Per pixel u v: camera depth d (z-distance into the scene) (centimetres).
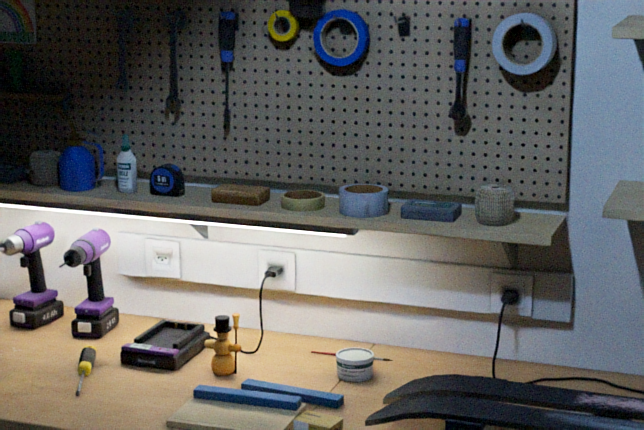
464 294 255.0
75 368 253.3
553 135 240.2
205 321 281.3
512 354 257.1
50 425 225.5
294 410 228.2
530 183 244.1
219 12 251.0
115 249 285.1
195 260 275.5
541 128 240.7
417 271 257.4
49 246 291.4
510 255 244.9
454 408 202.6
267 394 231.4
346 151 256.2
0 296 299.9
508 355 257.5
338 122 255.2
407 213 242.8
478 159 246.6
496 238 234.0
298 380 246.1
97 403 235.3
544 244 231.0
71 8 270.8
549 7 234.6
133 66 268.8
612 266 245.3
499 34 233.4
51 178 272.6
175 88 261.7
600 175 241.8
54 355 260.7
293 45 254.7
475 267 252.8
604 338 249.4
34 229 275.4
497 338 242.1
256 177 264.8
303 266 266.4
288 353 261.0
